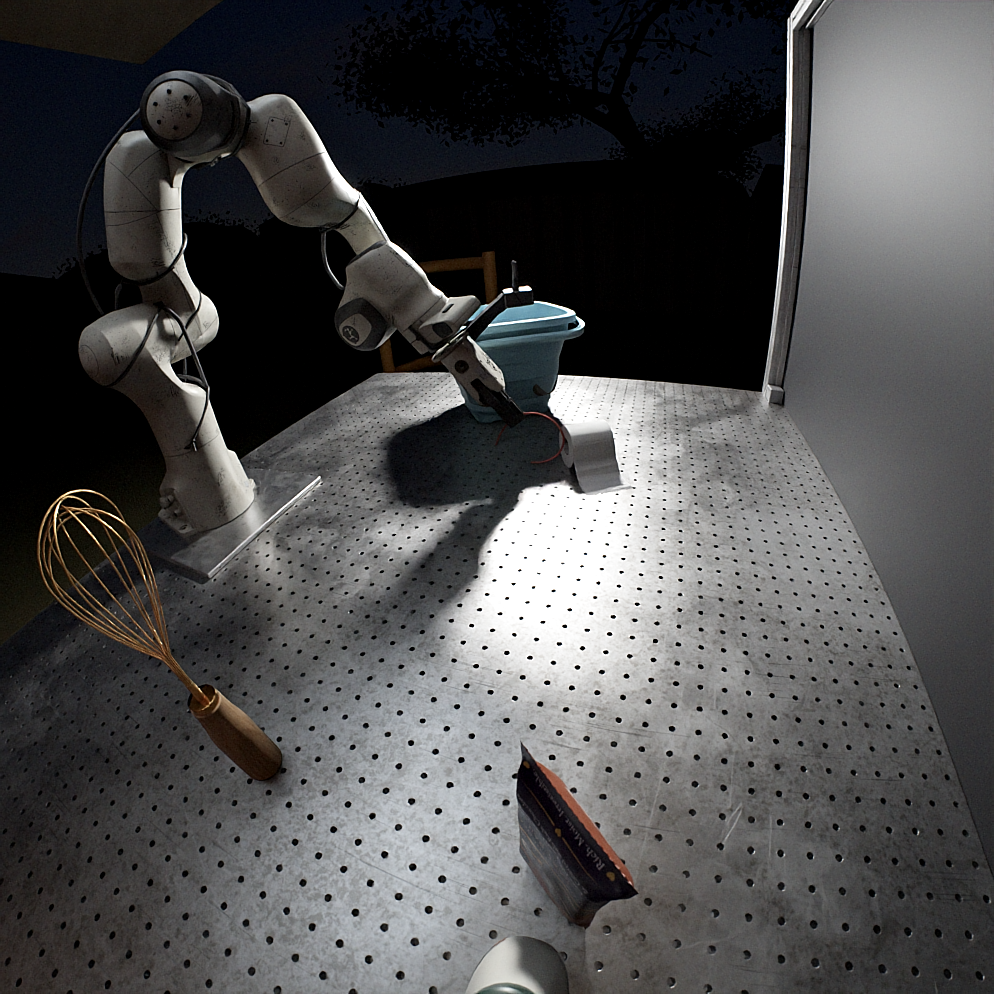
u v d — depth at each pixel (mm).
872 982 142
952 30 215
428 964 198
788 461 713
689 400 990
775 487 646
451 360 619
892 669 336
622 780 308
